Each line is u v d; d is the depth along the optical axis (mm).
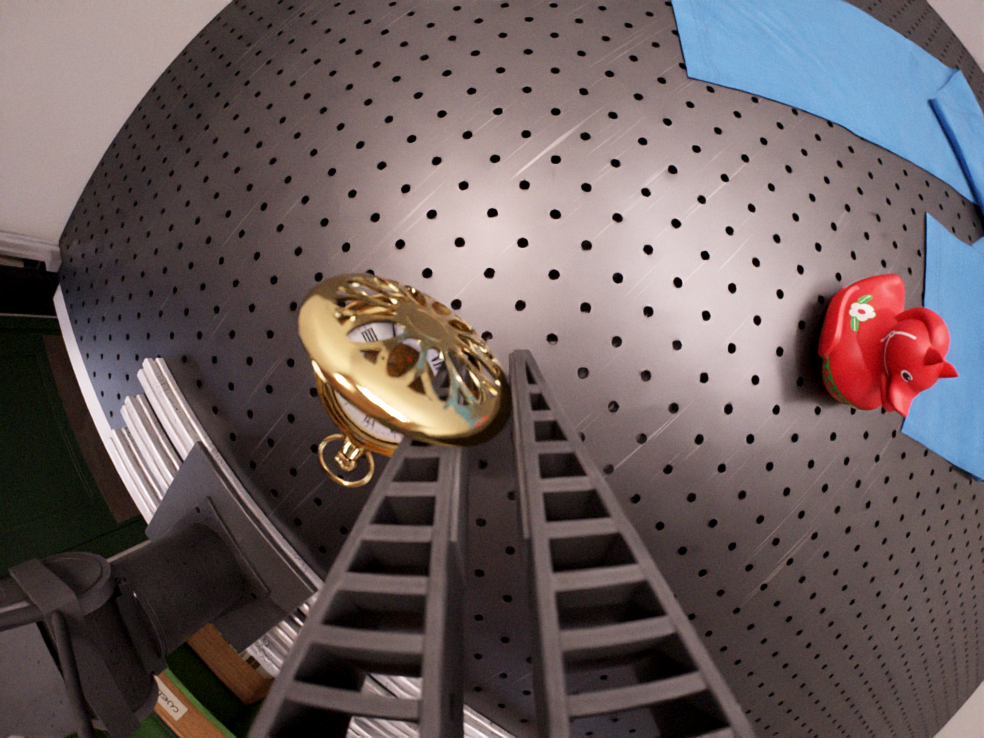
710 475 217
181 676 689
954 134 165
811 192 203
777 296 217
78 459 847
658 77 208
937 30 161
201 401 242
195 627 161
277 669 228
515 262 221
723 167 208
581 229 217
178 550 176
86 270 254
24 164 157
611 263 217
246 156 232
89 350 255
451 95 219
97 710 69
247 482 241
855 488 208
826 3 183
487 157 219
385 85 222
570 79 213
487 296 223
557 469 72
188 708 455
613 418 220
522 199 219
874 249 200
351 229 228
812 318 207
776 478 213
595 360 220
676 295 215
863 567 210
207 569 185
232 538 213
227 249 236
